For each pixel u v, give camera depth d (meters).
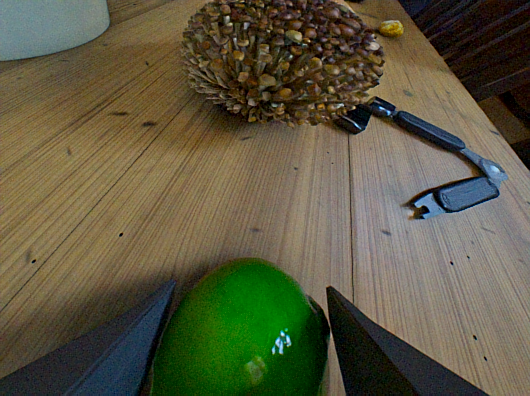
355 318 0.069
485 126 0.261
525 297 0.130
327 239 0.132
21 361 0.080
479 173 0.200
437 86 0.315
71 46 0.209
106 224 0.115
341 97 0.116
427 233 0.147
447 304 0.119
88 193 0.124
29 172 0.126
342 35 0.120
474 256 0.142
